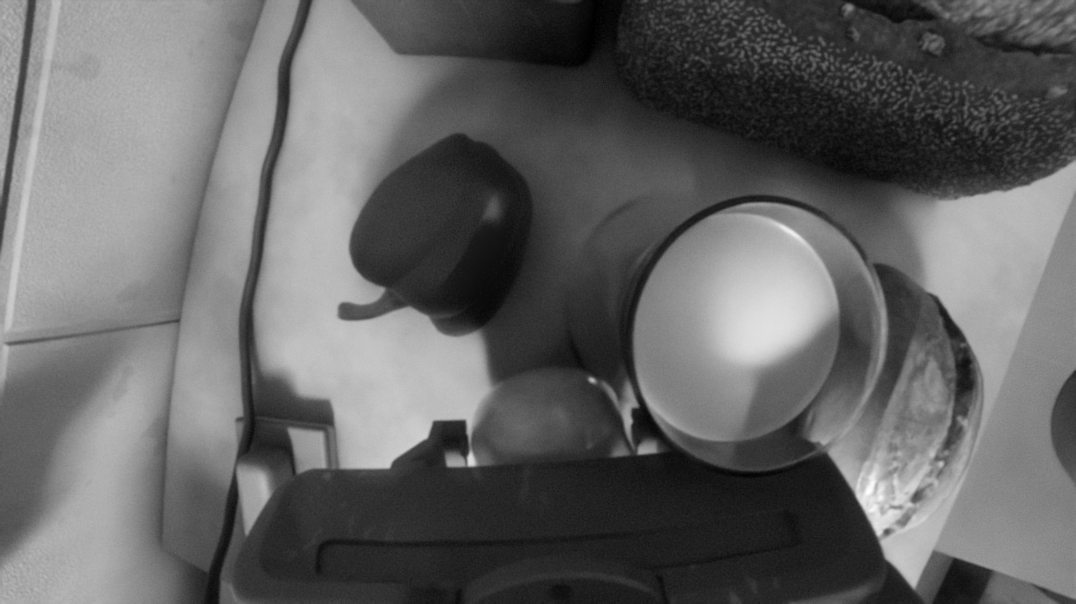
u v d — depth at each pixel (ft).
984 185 0.645
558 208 0.865
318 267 0.916
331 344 0.926
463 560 0.435
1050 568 1.130
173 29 0.712
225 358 0.954
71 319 0.689
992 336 0.800
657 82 0.711
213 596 0.700
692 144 0.833
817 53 0.524
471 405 0.910
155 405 0.952
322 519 0.480
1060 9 0.494
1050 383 1.088
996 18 0.511
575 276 0.873
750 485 0.479
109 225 0.720
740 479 0.490
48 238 0.616
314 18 0.876
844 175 0.808
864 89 0.532
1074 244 1.053
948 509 0.836
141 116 0.715
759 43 0.543
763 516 0.442
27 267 0.598
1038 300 1.074
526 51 0.785
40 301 0.629
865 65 0.515
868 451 0.601
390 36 0.768
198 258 0.943
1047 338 1.079
